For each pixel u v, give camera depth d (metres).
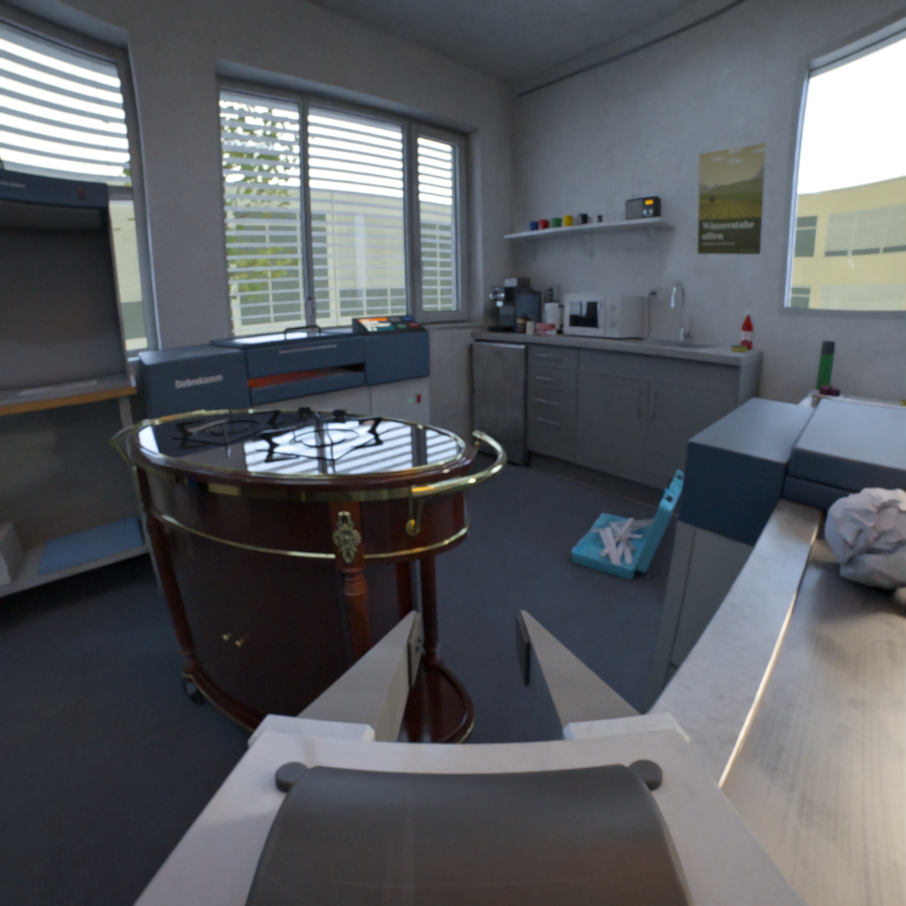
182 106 1.959
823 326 2.103
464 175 3.487
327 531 0.836
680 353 2.268
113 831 0.906
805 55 1.918
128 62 1.884
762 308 2.355
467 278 3.740
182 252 2.125
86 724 1.172
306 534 0.841
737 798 0.179
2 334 1.604
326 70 2.421
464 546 2.335
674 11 2.320
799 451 0.456
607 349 2.625
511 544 2.340
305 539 0.844
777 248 2.215
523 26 2.567
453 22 2.530
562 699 0.111
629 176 2.847
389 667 0.133
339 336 1.891
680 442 2.396
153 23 1.806
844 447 0.451
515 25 2.558
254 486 0.813
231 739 1.180
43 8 1.642
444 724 1.099
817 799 0.174
